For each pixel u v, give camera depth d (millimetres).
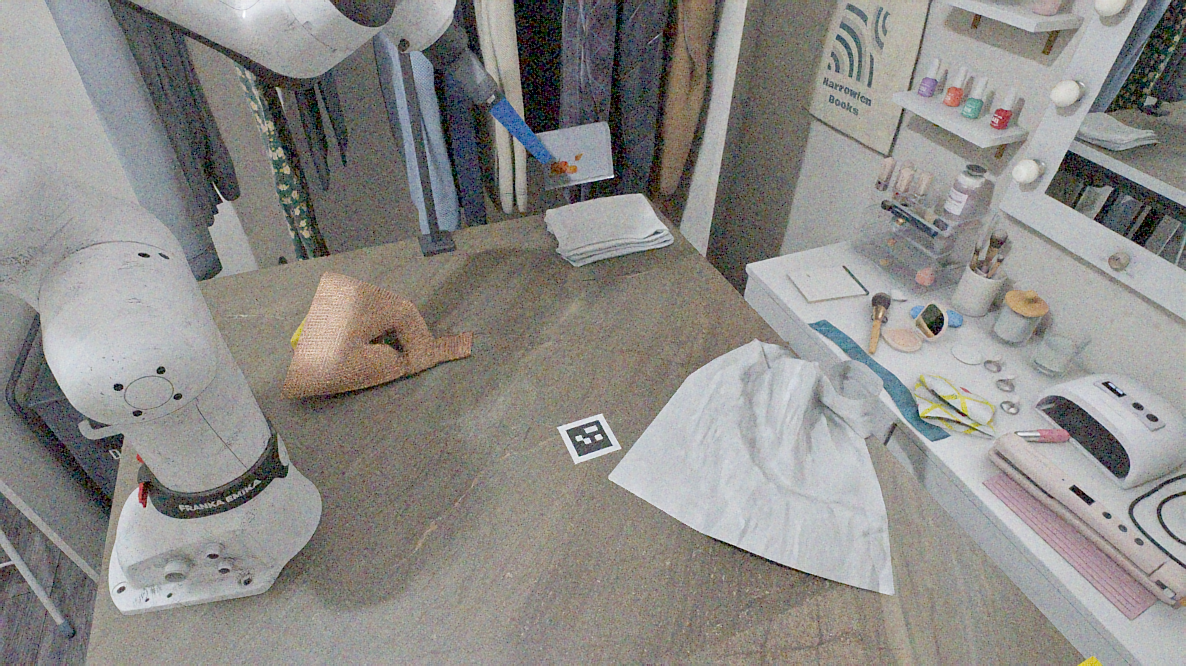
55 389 1425
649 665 617
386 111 1512
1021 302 1203
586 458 808
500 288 1078
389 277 1094
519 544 713
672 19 1232
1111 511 950
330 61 624
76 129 1364
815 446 825
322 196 1680
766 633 643
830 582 687
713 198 1485
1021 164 1138
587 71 1182
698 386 882
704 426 831
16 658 1428
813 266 1435
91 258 456
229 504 610
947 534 736
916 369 1183
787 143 1885
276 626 634
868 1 1435
